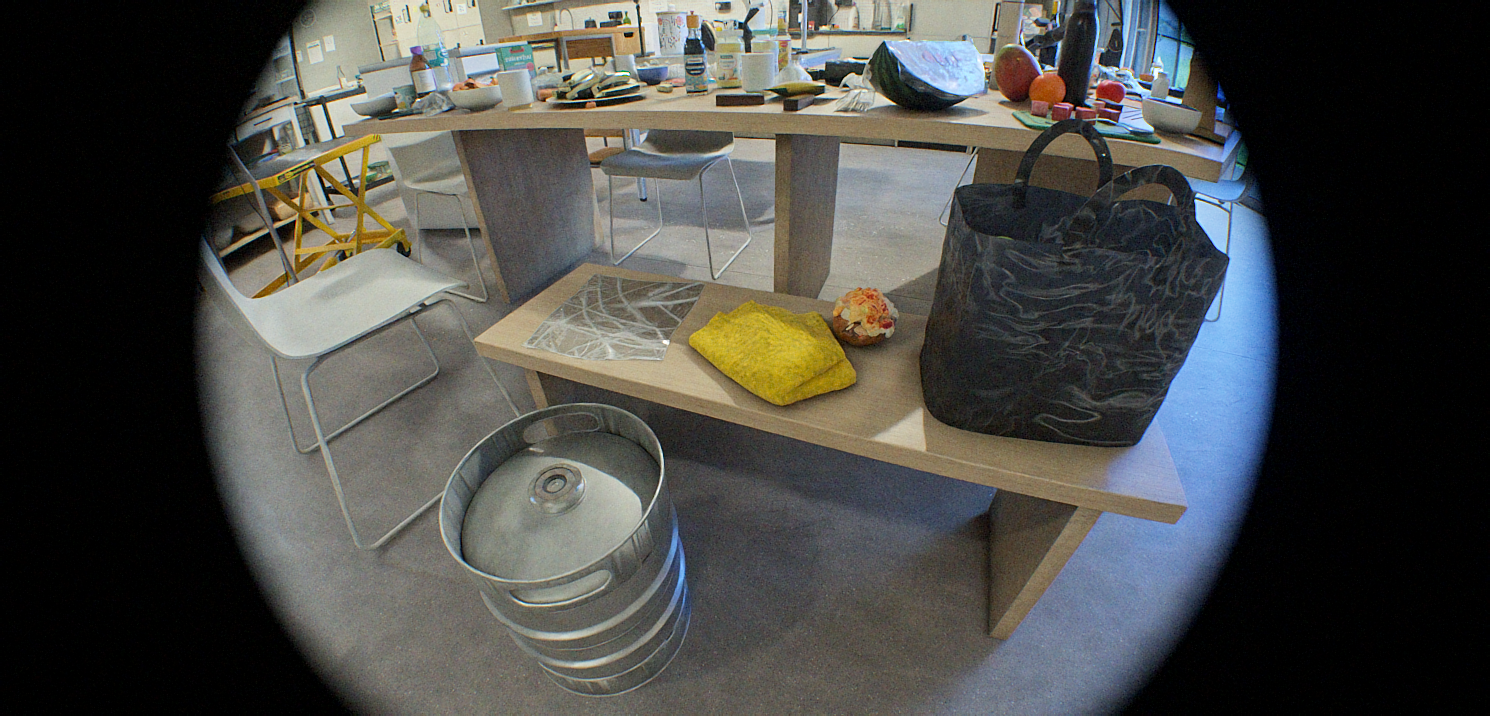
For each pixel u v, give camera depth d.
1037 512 0.700
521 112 1.126
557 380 0.901
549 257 2.004
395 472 1.142
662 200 2.893
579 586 0.555
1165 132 0.786
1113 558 0.874
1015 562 0.743
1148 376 0.499
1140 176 0.383
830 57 2.633
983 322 0.526
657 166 1.788
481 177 1.602
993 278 0.493
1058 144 0.751
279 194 1.856
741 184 3.116
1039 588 0.664
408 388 1.408
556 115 1.092
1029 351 0.522
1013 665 0.732
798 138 1.161
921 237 2.276
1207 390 1.267
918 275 1.943
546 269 2.001
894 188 2.943
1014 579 0.725
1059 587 0.840
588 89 1.132
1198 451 1.077
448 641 0.796
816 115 0.882
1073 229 0.435
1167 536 0.894
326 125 5.200
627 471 0.690
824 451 1.171
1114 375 0.511
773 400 0.639
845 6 3.906
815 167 1.387
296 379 1.484
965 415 0.596
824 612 0.842
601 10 4.690
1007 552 0.799
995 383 0.554
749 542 0.971
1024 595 0.684
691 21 1.095
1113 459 0.549
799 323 0.774
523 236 1.844
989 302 0.510
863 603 0.852
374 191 3.585
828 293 1.842
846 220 2.496
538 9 4.915
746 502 1.055
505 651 0.787
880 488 1.071
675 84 1.387
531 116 1.119
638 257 2.193
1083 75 0.915
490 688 0.731
